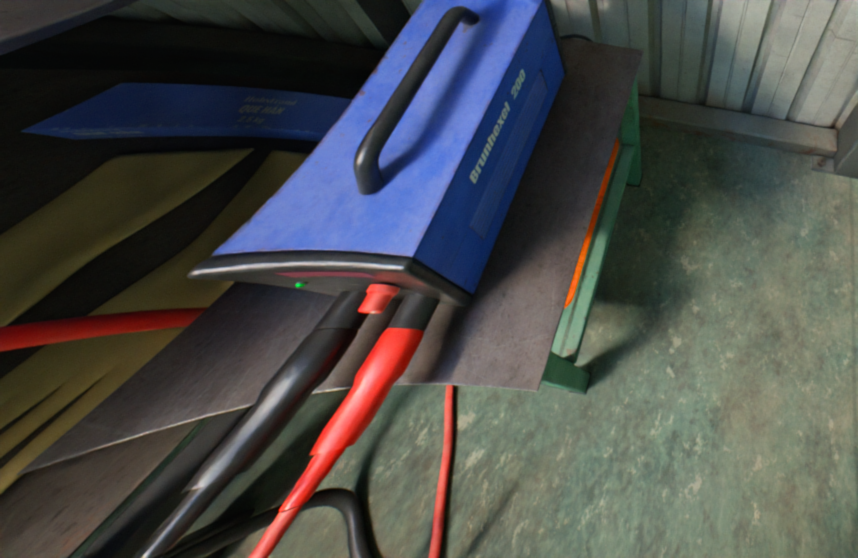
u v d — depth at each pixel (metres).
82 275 0.893
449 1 0.608
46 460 0.540
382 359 0.505
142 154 0.976
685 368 1.028
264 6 1.199
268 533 0.469
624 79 0.799
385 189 0.471
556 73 0.737
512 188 0.650
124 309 0.862
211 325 0.573
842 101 1.238
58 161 0.979
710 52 1.173
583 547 0.885
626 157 1.026
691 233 1.188
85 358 0.841
